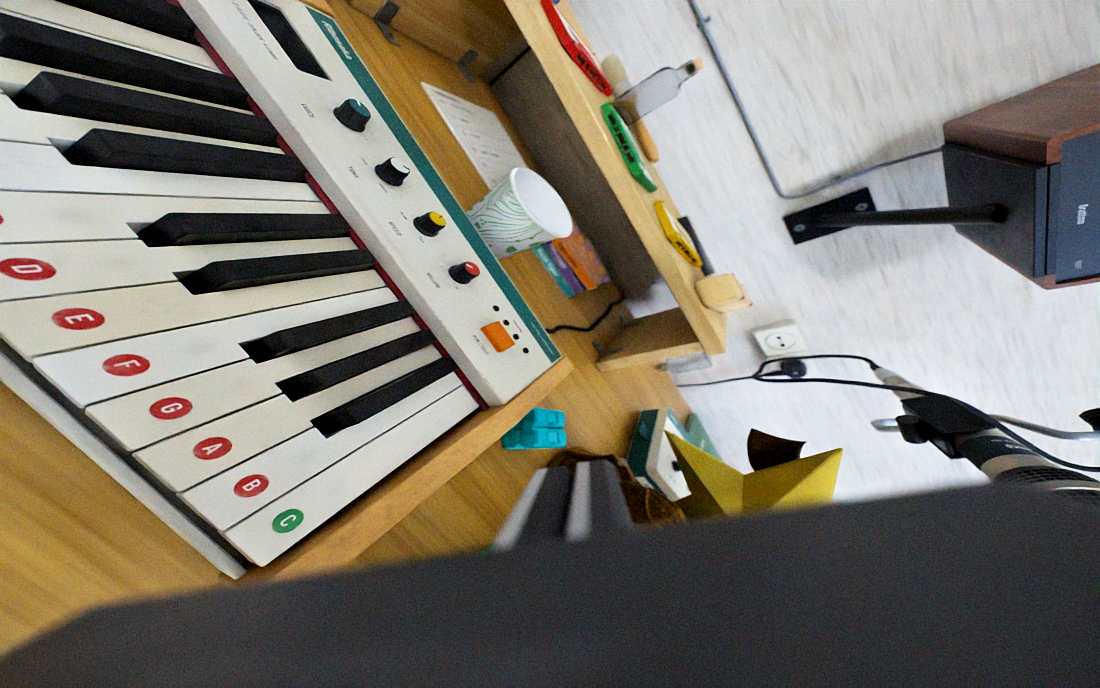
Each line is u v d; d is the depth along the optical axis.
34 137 0.121
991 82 0.380
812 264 0.535
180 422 0.123
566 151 0.589
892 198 0.460
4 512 0.115
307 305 0.170
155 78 0.151
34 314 0.107
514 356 0.252
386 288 0.209
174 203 0.145
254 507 0.129
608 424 0.444
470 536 0.240
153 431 0.117
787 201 0.506
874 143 0.440
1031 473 0.218
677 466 0.430
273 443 0.140
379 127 0.233
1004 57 0.368
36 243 0.114
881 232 0.483
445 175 0.375
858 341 0.567
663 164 0.543
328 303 0.179
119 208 0.131
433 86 0.417
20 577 0.113
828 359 0.600
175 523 0.124
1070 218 0.256
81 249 0.120
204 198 0.154
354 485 0.157
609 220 0.622
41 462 0.124
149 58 0.148
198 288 0.143
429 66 0.435
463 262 0.229
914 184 0.445
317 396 0.159
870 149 0.444
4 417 0.122
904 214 0.370
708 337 0.380
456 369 0.213
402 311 0.199
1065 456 0.538
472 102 0.489
